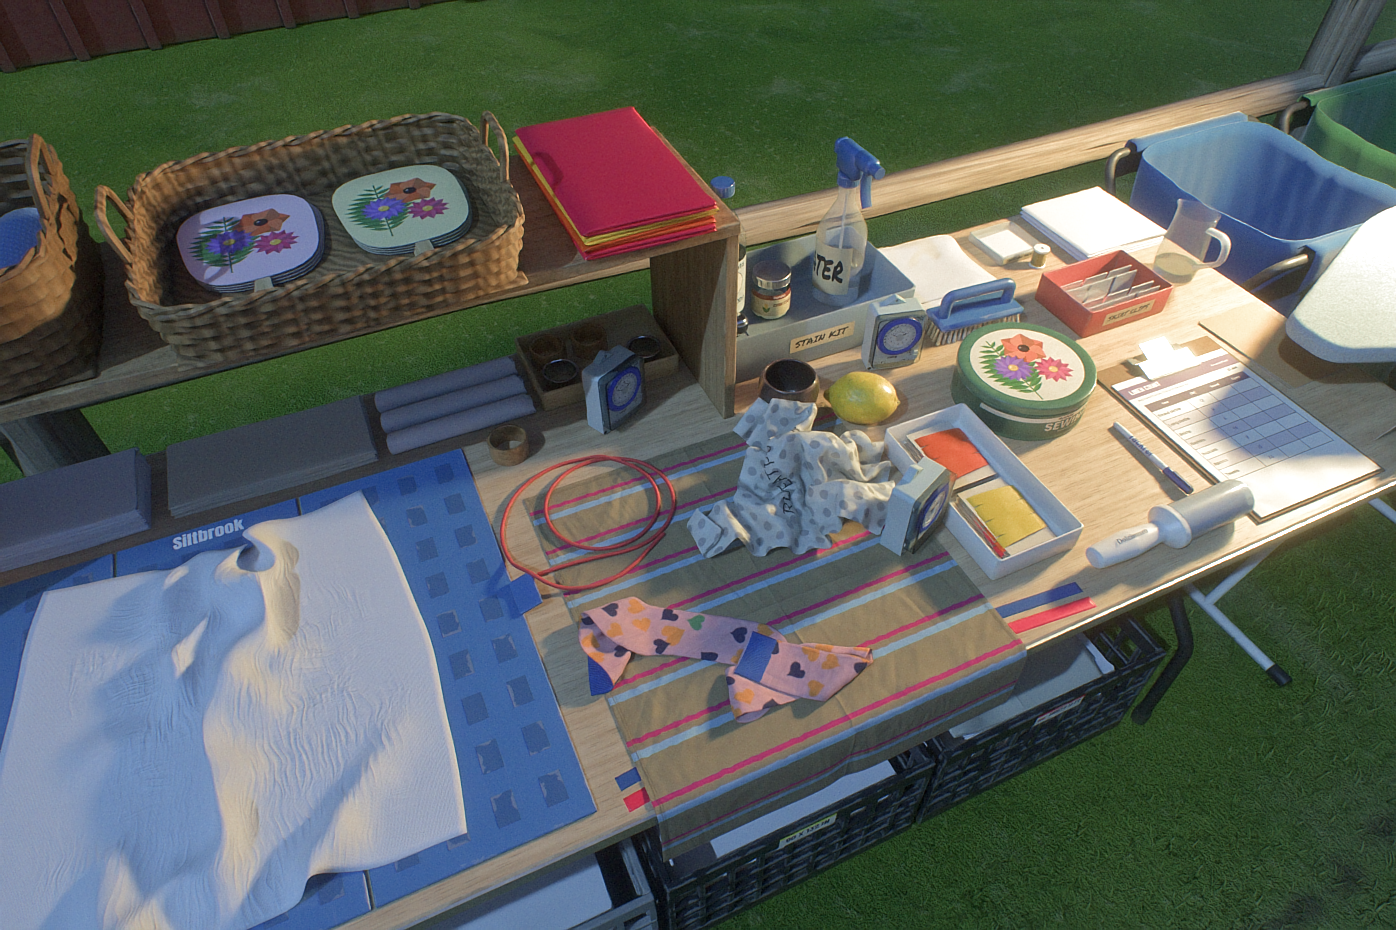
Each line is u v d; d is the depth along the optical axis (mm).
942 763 1459
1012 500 1137
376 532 1133
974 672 997
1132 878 1567
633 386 1240
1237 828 1627
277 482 1185
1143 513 1156
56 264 814
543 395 1271
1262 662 1844
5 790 902
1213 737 1750
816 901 1543
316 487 1194
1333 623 1931
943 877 1570
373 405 1307
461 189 1070
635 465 1212
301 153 1061
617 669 983
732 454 1232
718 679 990
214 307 822
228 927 808
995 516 1118
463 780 908
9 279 768
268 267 957
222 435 1231
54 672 995
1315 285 1305
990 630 1032
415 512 1157
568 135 1123
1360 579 2009
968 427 1250
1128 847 1603
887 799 1578
